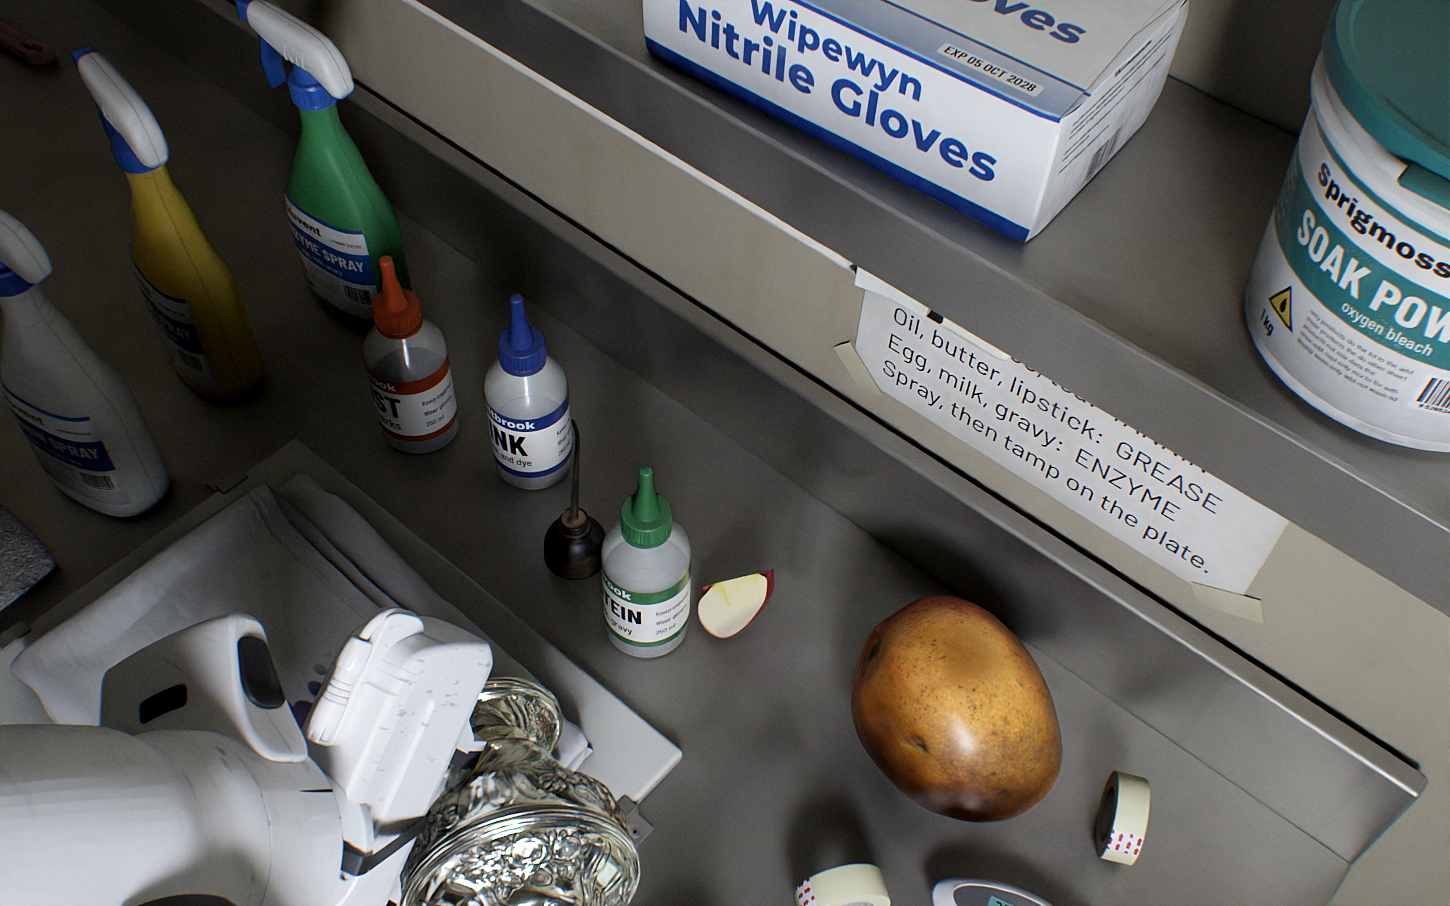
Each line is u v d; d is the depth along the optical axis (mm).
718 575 1004
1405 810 824
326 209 1049
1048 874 873
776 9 589
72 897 387
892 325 914
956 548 970
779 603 991
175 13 1306
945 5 579
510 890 616
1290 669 858
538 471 1025
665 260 1051
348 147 1030
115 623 908
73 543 1000
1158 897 866
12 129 1286
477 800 630
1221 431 521
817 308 959
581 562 983
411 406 1016
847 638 975
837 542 1027
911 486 961
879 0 579
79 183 1242
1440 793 832
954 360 893
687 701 939
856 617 986
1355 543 510
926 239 566
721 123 609
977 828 890
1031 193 564
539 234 1098
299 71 973
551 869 624
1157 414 538
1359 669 818
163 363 1112
